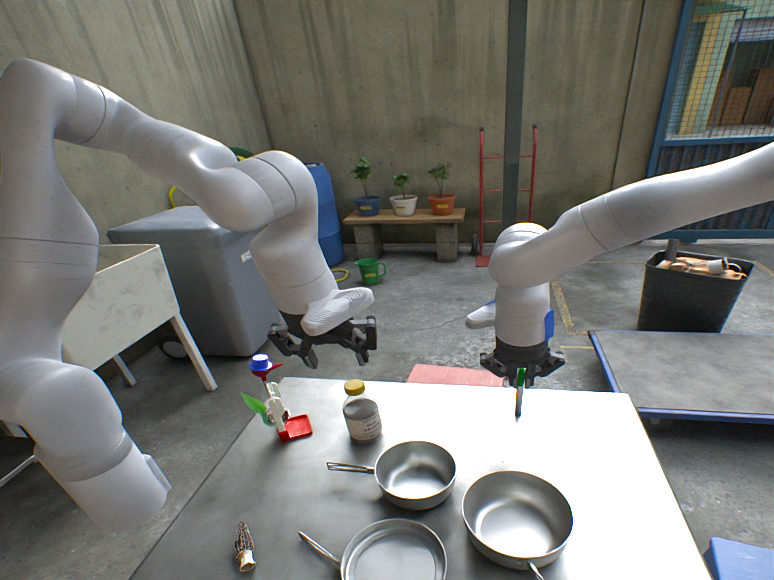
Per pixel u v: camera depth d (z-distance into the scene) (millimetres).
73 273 504
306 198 416
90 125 505
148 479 630
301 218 437
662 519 590
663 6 2713
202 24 2742
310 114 3423
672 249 2072
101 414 548
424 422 797
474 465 696
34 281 483
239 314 2064
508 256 485
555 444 728
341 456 731
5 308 491
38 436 493
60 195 486
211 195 366
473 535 532
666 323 2058
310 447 754
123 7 2160
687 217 412
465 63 3066
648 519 591
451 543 576
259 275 2203
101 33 2043
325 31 3084
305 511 635
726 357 1722
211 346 2210
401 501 601
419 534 590
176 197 2547
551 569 537
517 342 608
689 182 406
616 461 687
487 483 620
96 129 513
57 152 1848
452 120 3292
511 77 1306
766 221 3279
